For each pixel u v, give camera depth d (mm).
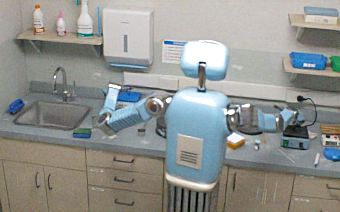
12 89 2844
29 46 2934
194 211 1905
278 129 2019
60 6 2780
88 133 2469
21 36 2725
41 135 2493
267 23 2594
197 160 1812
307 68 2451
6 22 2677
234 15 2610
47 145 2528
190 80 2796
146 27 2599
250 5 2570
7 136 2539
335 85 2672
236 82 2762
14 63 2833
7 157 2619
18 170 2644
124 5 2704
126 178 2522
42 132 2526
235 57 2714
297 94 2682
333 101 2684
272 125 1966
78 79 2969
